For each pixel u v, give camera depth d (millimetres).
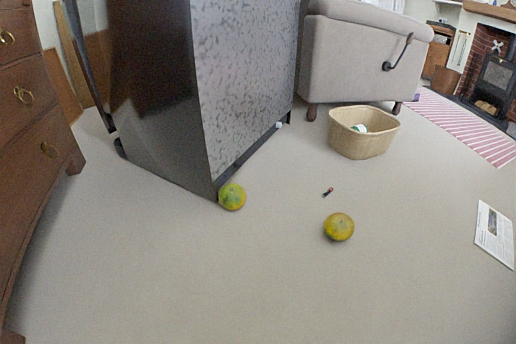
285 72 778
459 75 1862
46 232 477
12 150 341
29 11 323
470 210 612
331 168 781
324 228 532
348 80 945
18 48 321
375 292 422
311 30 780
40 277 364
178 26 332
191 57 364
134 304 377
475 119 1482
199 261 481
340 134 809
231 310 395
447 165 839
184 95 431
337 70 895
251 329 366
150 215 579
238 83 527
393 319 367
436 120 1279
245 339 349
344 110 919
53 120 541
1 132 299
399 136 1025
